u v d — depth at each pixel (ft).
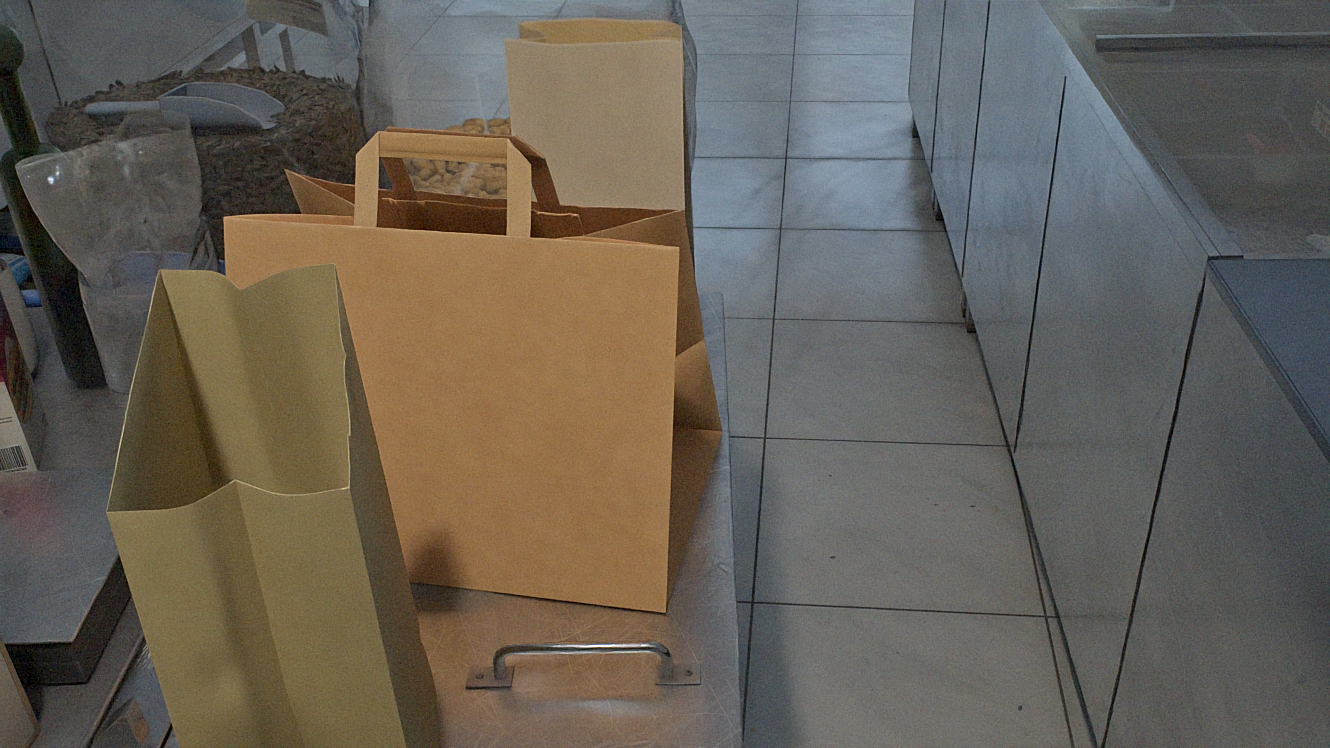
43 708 2.691
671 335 2.694
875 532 6.927
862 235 10.051
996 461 7.440
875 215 10.356
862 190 10.786
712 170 11.267
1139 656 4.658
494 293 2.763
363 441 1.972
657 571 2.843
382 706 1.793
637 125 3.443
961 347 8.547
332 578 1.653
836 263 9.657
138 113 4.423
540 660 2.761
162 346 2.027
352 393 1.899
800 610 6.425
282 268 2.852
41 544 2.930
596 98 3.409
